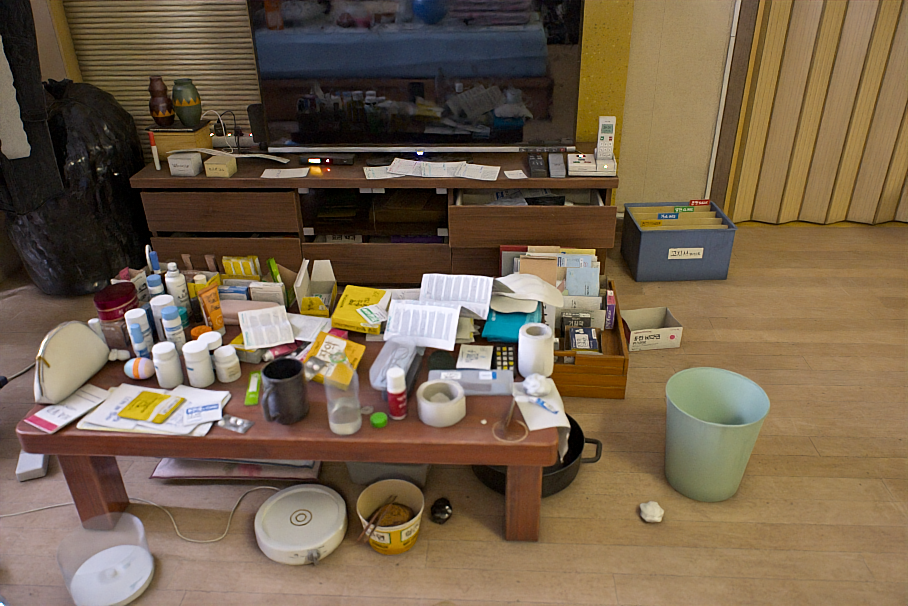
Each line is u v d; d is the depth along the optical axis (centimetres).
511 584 143.5
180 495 167.2
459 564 148.1
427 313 154.6
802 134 281.0
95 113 240.0
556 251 222.0
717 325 229.9
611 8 242.8
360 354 153.7
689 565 146.8
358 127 240.9
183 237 247.9
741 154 283.6
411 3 221.2
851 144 282.0
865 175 289.6
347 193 267.3
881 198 290.3
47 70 259.7
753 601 138.9
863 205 294.7
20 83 203.8
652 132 277.1
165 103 245.7
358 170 238.8
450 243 230.5
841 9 261.0
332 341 154.4
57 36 253.5
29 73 203.1
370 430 135.8
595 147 256.4
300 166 243.7
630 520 157.8
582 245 228.3
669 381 163.1
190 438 135.4
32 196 218.4
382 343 163.0
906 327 226.7
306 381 138.4
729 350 217.0
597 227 225.1
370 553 151.1
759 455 175.6
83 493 153.2
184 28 257.3
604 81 254.4
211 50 260.3
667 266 254.5
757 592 140.7
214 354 148.6
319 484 169.6
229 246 248.0
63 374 144.0
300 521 153.9
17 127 208.1
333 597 141.6
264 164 246.4
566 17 220.7
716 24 257.2
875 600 138.6
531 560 148.7
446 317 150.9
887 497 162.4
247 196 239.3
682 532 154.5
